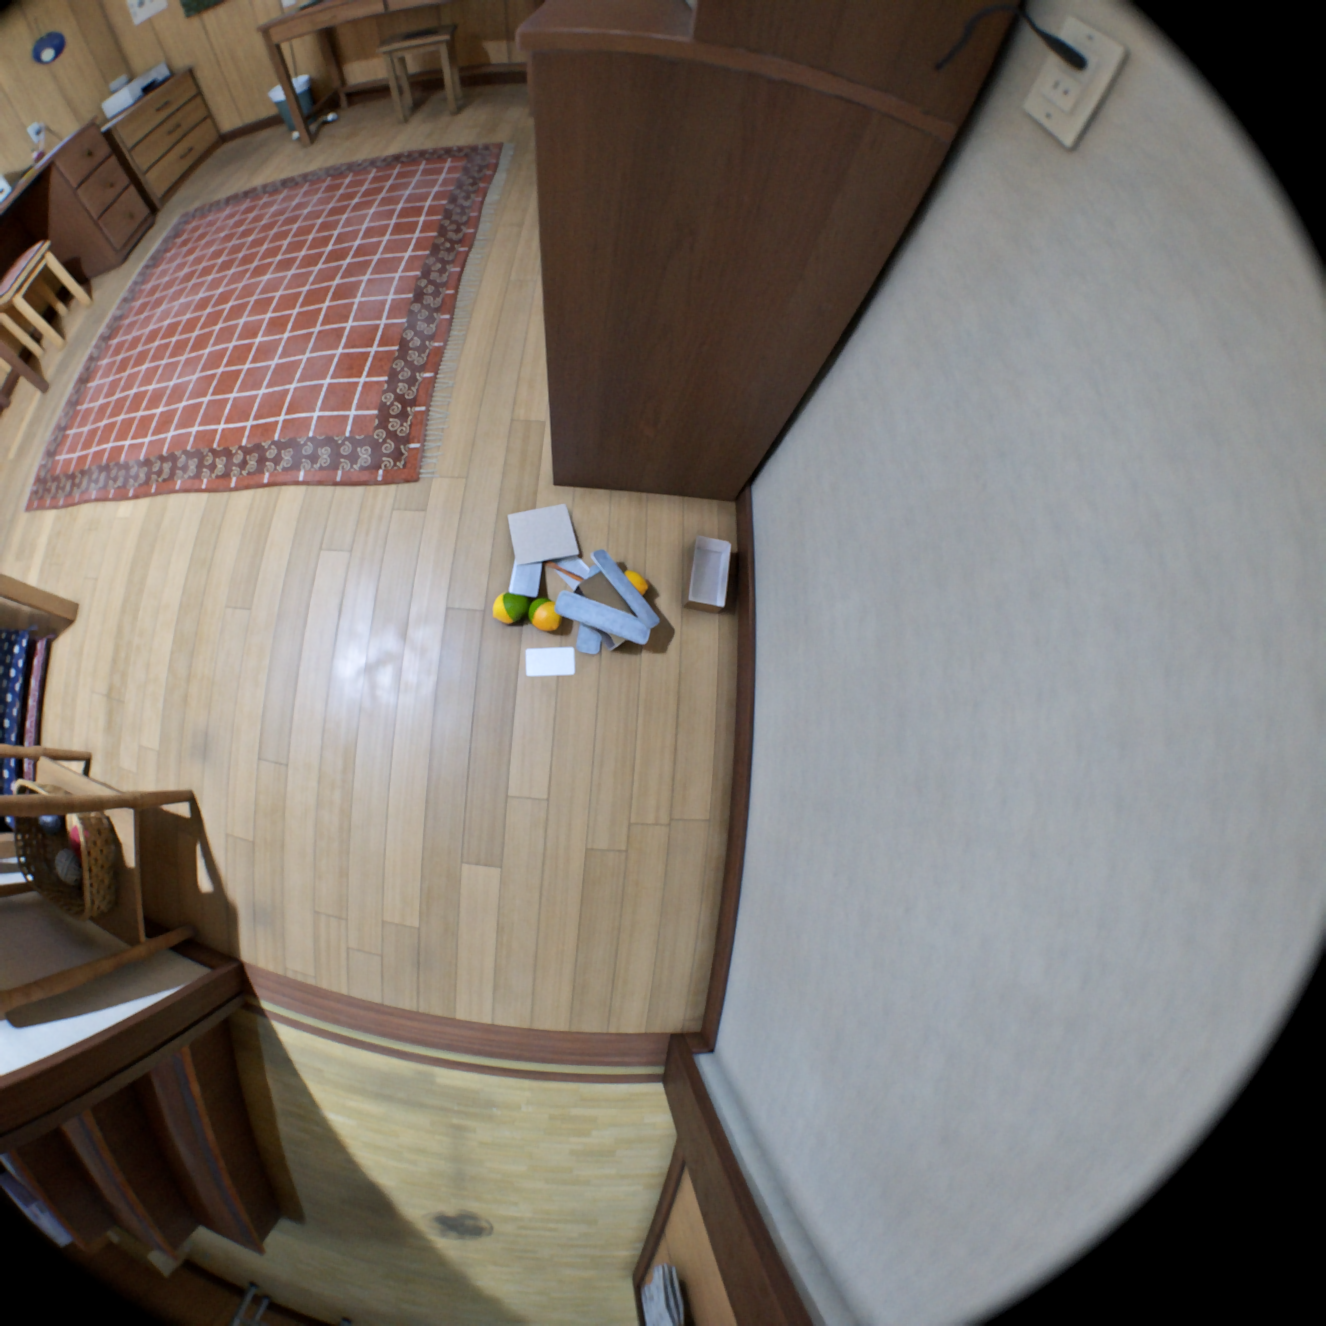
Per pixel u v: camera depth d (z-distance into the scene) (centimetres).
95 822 61.8
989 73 14.4
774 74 22.9
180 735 89.4
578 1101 71.8
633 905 83.5
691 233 42.4
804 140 28.7
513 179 132.9
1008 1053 16.0
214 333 116.5
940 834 33.1
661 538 100.4
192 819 85.0
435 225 125.2
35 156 61.1
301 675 93.3
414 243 123.0
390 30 121.3
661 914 83.0
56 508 103.3
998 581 30.3
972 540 33.6
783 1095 42.0
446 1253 52.8
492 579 98.2
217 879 82.0
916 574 42.0
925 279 35.6
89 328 124.8
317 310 116.6
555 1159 66.7
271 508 102.1
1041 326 22.2
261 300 119.1
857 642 52.8
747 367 62.3
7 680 76.7
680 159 33.7
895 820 40.2
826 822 53.9
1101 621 19.7
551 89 27.4
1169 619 14.1
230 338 115.5
